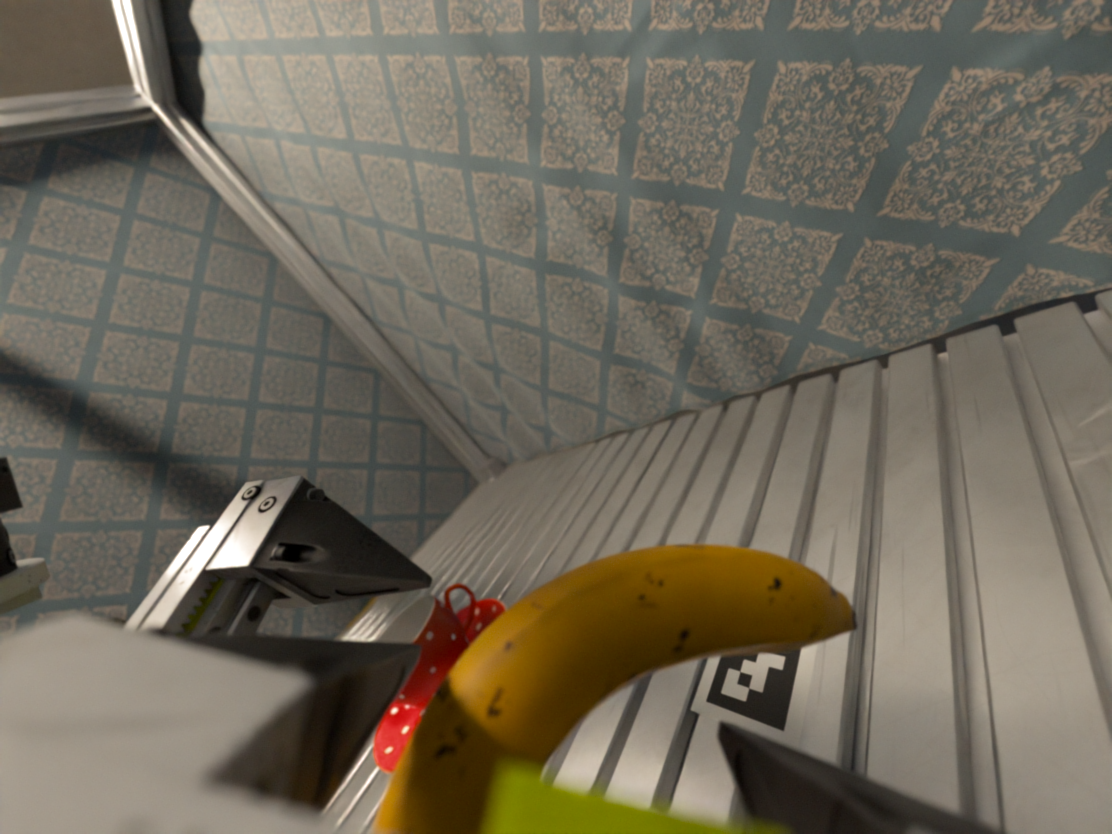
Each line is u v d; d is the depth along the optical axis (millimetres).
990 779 140
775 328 399
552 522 514
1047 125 230
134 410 603
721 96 304
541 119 391
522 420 737
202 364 670
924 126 262
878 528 242
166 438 618
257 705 53
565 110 375
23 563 173
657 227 393
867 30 250
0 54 1131
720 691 213
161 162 698
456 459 905
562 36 338
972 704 158
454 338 692
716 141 327
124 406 598
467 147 454
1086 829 114
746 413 422
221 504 639
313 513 164
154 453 606
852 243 317
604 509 453
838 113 277
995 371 262
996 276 288
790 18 262
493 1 351
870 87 264
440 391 839
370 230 631
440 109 443
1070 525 182
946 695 156
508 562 504
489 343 647
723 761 187
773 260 360
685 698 222
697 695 219
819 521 258
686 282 412
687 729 216
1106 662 144
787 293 371
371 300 766
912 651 174
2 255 558
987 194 265
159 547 590
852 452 286
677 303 438
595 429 643
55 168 612
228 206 748
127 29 581
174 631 137
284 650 78
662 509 381
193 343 668
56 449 550
